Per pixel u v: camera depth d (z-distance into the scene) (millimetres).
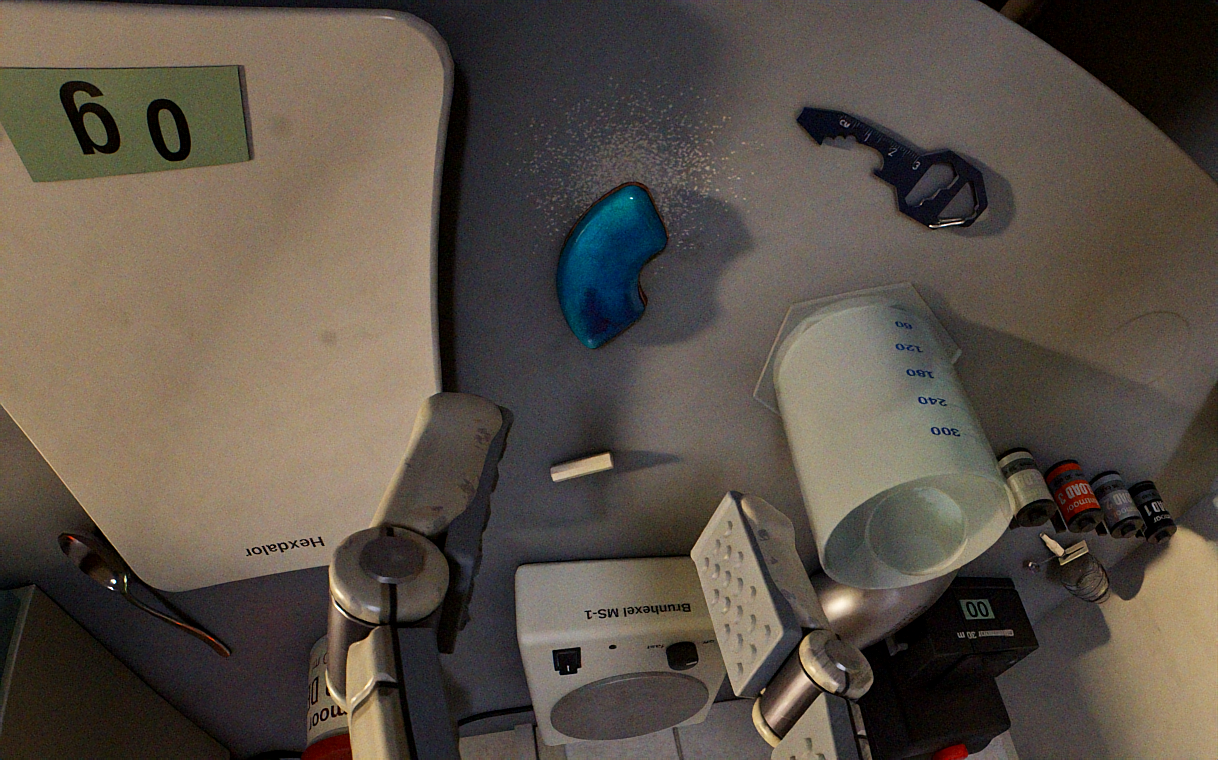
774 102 109
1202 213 187
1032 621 641
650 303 159
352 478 136
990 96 125
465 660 301
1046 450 337
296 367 87
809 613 83
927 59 108
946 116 129
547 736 348
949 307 211
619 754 466
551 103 79
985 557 453
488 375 151
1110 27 405
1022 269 201
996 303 216
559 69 71
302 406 99
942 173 150
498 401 163
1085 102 132
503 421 59
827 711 73
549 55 66
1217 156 387
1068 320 237
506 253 115
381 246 78
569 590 260
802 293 182
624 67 80
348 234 68
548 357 158
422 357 117
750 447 251
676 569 300
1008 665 516
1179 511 481
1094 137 146
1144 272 216
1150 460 384
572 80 76
